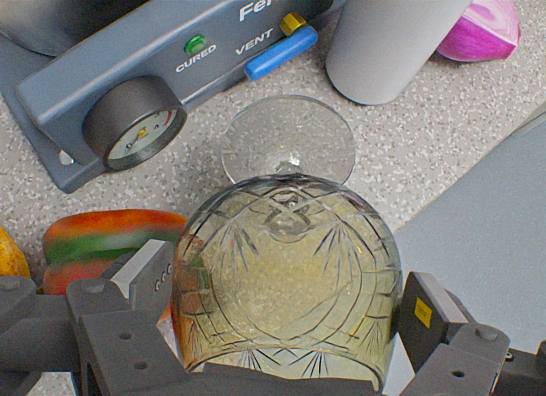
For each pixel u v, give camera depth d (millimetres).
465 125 331
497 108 337
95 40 220
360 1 235
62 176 278
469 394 66
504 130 334
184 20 226
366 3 231
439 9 207
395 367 1155
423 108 331
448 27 230
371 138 322
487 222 1268
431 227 1250
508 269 1242
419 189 316
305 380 79
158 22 224
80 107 220
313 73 330
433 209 1263
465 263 1235
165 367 66
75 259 220
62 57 216
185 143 310
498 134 332
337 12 326
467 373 72
